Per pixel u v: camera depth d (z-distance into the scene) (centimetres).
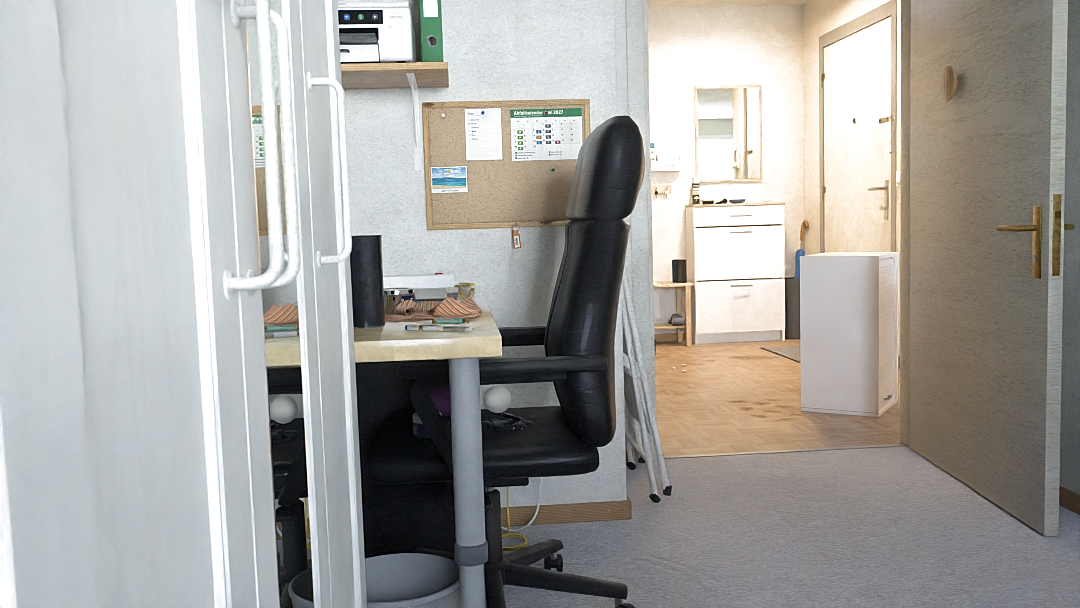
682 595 233.9
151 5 56.0
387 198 279.8
